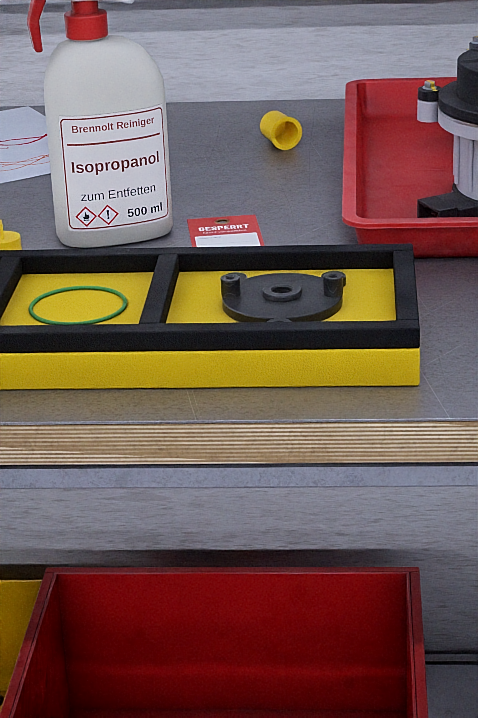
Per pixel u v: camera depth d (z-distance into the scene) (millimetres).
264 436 1033
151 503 1953
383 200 1379
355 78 1730
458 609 1985
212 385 1071
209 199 1407
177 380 1071
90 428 1039
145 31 1724
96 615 1829
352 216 1251
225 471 1091
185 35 1723
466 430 1023
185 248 1190
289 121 1530
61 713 1827
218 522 1958
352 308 1115
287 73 1733
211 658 1842
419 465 1081
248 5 1706
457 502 1926
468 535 1943
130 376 1072
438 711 1857
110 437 1041
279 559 1973
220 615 1818
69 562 1993
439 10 1696
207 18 1715
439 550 1954
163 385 1074
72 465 1106
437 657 1971
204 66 1735
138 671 1856
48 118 1280
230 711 1866
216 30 1719
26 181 1472
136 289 1162
